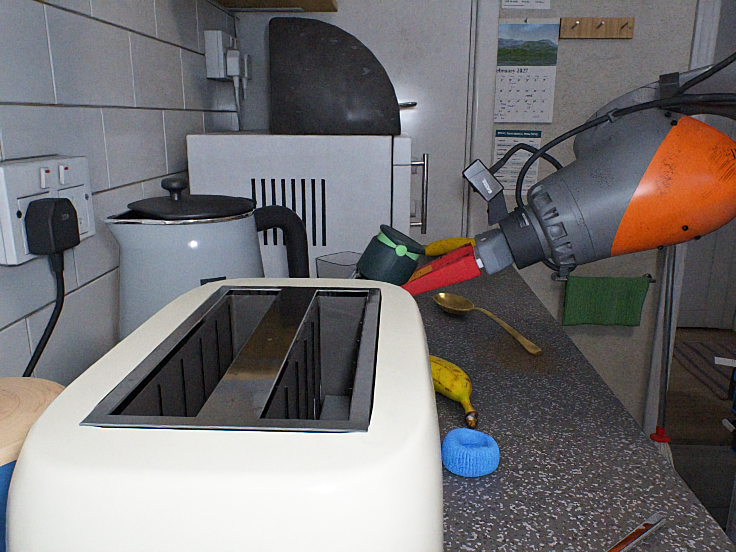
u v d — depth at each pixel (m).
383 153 0.936
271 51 0.953
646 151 0.568
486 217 1.448
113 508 0.184
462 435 0.541
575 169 0.608
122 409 0.232
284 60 0.955
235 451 0.198
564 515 0.464
